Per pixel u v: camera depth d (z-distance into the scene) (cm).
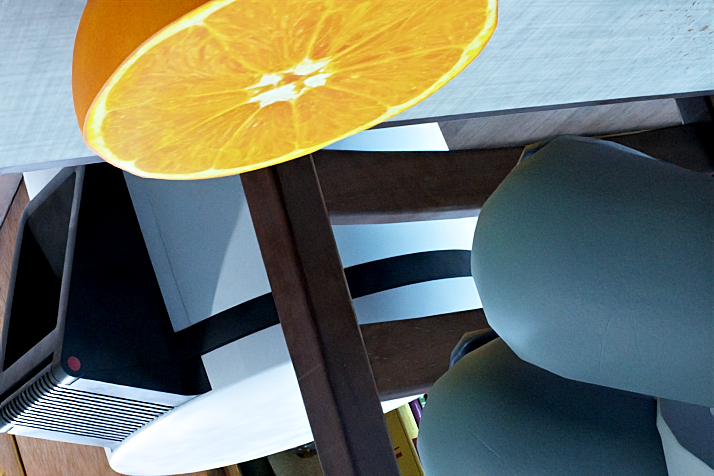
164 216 81.7
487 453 12.8
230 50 17.4
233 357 78.1
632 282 10.1
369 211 62.8
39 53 21.5
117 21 16.6
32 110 23.4
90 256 78.0
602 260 10.2
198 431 83.4
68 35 21.3
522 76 31.2
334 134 22.1
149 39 16.2
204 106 18.9
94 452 184.2
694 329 9.9
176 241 81.0
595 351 10.5
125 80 17.1
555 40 29.7
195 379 78.6
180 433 82.7
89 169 81.6
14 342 81.8
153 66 17.0
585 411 12.7
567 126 273.5
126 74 16.9
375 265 80.6
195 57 17.2
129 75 17.0
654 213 10.1
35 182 91.6
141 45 16.3
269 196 58.5
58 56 21.8
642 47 32.3
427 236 84.0
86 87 17.4
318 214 58.9
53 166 26.2
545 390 12.9
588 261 10.2
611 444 12.5
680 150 80.8
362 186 63.3
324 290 57.7
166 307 80.5
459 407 13.1
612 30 30.4
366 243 81.1
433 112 31.3
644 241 10.1
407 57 20.0
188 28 16.3
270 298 78.7
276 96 19.5
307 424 94.3
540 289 10.5
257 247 79.8
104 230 80.0
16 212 200.4
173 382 77.8
